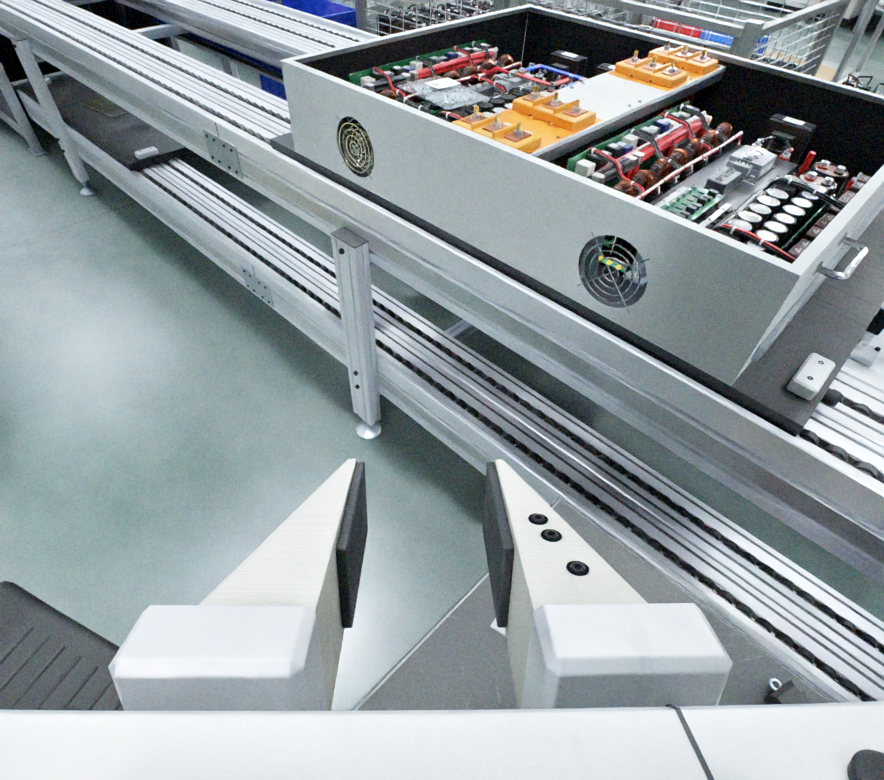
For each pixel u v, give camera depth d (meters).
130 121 2.291
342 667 1.161
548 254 0.820
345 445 1.566
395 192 0.997
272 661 0.066
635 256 0.850
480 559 1.341
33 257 2.154
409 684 0.461
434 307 2.011
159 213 1.997
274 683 0.066
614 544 0.556
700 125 1.038
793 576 1.021
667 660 0.068
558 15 1.379
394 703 0.450
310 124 1.070
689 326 0.714
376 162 0.989
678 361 0.756
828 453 0.693
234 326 1.903
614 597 0.083
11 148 2.832
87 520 1.375
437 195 0.922
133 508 1.403
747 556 1.043
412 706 0.449
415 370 1.358
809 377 0.703
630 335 0.792
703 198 0.842
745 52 1.793
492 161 0.800
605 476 1.164
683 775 0.054
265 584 0.085
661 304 0.727
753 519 1.443
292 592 0.083
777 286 0.607
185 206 1.885
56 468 1.478
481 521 1.413
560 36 1.404
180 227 1.910
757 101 1.175
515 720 0.059
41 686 0.625
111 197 2.500
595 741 0.057
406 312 1.519
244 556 1.325
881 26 3.605
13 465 1.479
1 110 2.926
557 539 0.097
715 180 0.891
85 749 0.055
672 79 1.046
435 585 1.292
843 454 0.687
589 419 1.664
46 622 0.675
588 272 0.856
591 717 0.059
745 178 0.952
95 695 0.621
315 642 0.075
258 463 1.513
